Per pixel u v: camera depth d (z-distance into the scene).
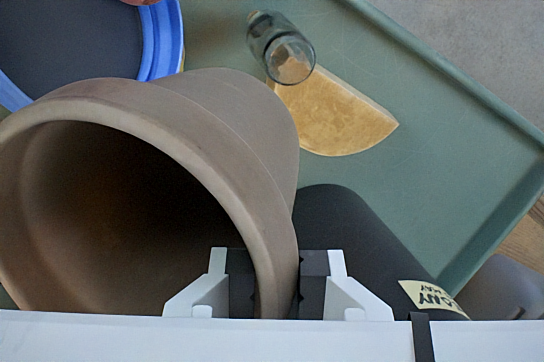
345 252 0.549
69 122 0.212
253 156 0.187
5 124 0.187
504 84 1.661
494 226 0.745
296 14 0.551
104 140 0.251
